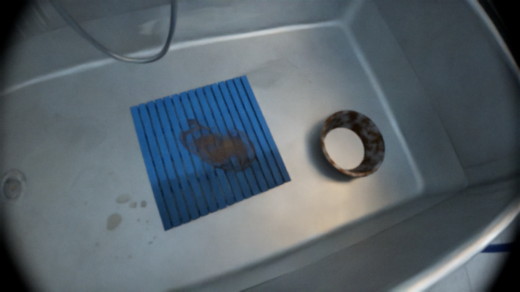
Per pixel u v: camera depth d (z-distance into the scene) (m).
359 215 0.569
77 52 0.538
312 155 0.600
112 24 0.506
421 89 0.555
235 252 0.505
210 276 0.480
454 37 0.439
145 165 0.520
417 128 0.596
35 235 0.449
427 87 0.537
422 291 0.197
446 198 0.467
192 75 0.620
